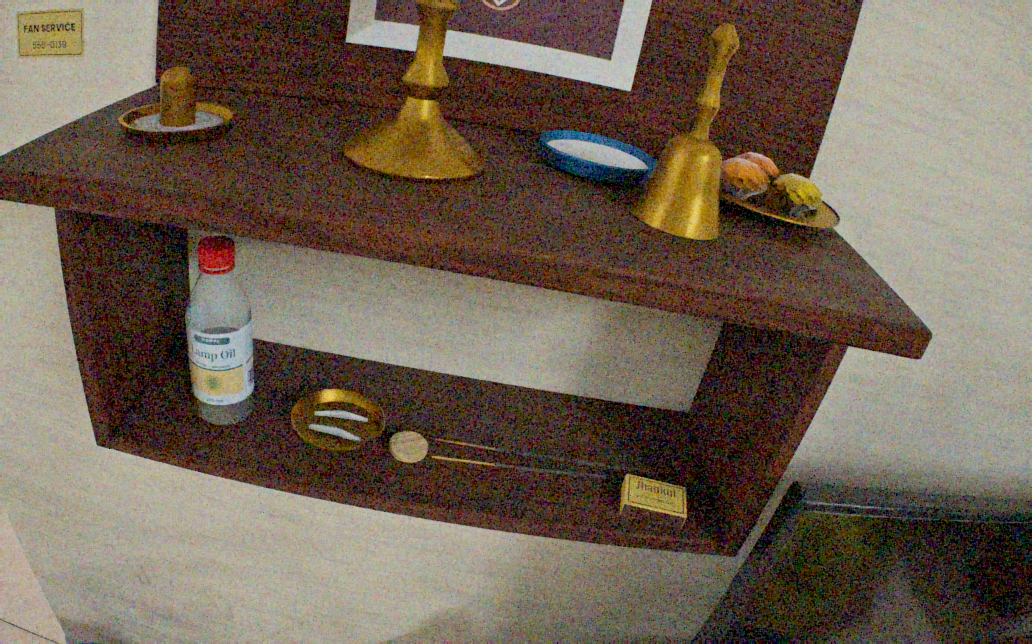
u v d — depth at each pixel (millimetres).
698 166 351
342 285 585
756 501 465
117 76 487
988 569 465
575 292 318
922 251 544
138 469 720
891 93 474
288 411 535
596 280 314
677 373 620
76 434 699
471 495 494
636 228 360
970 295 564
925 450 666
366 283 583
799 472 682
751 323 322
